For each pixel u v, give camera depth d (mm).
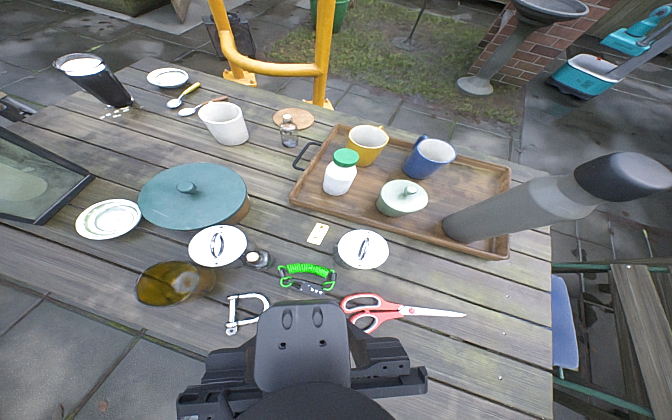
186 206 357
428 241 437
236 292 371
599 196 230
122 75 609
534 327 390
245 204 410
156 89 595
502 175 541
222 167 405
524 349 371
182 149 505
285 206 463
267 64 1254
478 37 2543
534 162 1628
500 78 2111
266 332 116
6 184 358
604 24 2681
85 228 382
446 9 2917
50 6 2024
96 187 439
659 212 1504
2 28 1795
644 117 2080
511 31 1775
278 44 2086
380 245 354
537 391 344
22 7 1972
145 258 383
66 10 2017
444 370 346
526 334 383
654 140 1913
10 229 385
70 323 893
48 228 392
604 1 1486
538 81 2218
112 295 351
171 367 856
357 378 165
